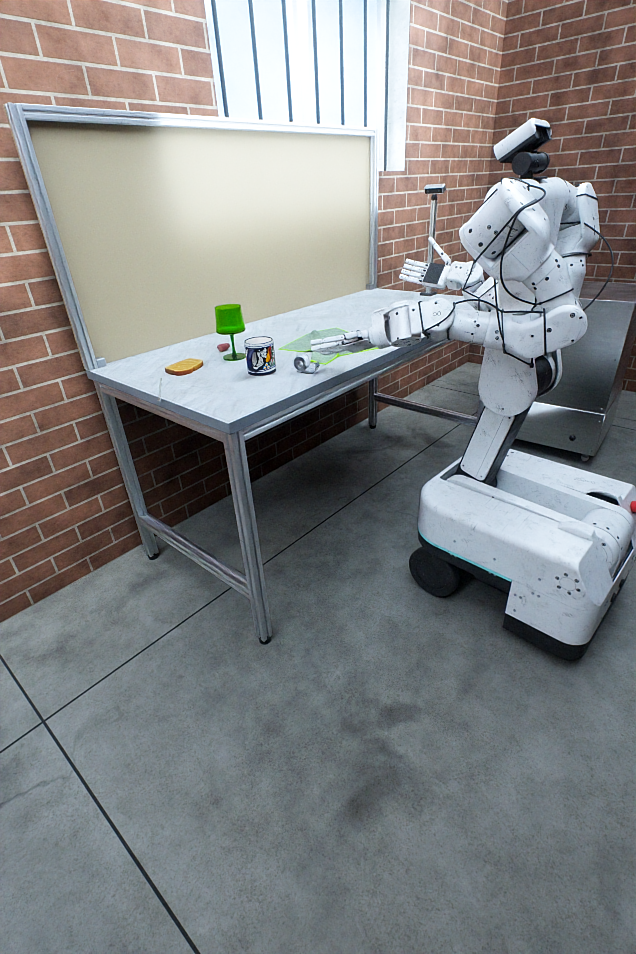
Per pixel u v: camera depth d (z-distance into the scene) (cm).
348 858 103.2
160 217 156.7
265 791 115.6
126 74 143.9
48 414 157.4
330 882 99.8
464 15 249.7
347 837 106.5
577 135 277.6
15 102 126.9
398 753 121.7
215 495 223.6
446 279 164.2
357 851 104.2
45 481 163.3
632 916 92.8
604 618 155.1
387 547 191.3
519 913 94.0
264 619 149.4
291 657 148.5
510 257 103.8
